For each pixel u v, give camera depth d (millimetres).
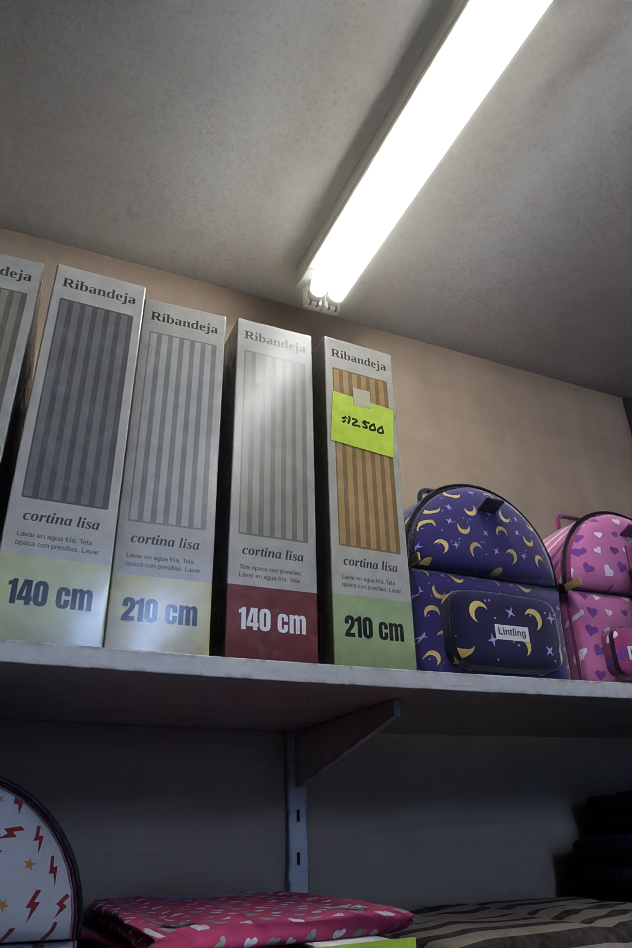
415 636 813
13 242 1098
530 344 1409
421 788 983
